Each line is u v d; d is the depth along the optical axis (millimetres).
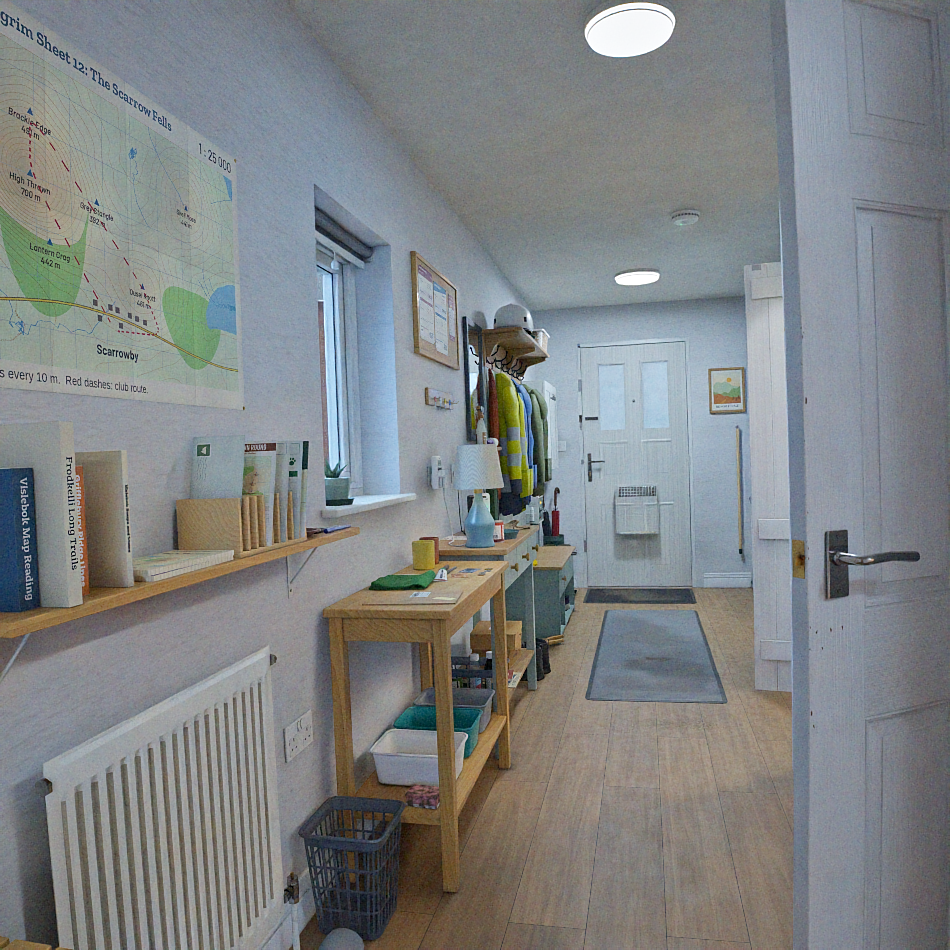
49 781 980
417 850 2175
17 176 1046
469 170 3140
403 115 2600
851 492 1149
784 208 1129
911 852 1209
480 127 2722
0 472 897
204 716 1358
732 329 6005
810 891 1137
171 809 1238
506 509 4394
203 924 1309
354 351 2706
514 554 3025
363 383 2741
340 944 1638
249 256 1703
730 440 6039
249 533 1391
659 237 4243
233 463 1401
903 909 1206
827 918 1150
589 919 1812
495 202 3558
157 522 1350
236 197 1648
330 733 2059
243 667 1486
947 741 1242
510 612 4548
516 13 2002
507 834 2251
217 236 1569
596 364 6259
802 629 1135
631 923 1787
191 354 1468
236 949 1408
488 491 4047
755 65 2314
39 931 1037
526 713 3316
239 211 1662
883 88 1165
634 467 6220
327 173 2153
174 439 1408
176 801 1264
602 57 2249
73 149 1157
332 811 1938
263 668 1560
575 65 2293
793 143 1105
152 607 1327
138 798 1168
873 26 1158
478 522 2837
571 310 6283
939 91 1208
